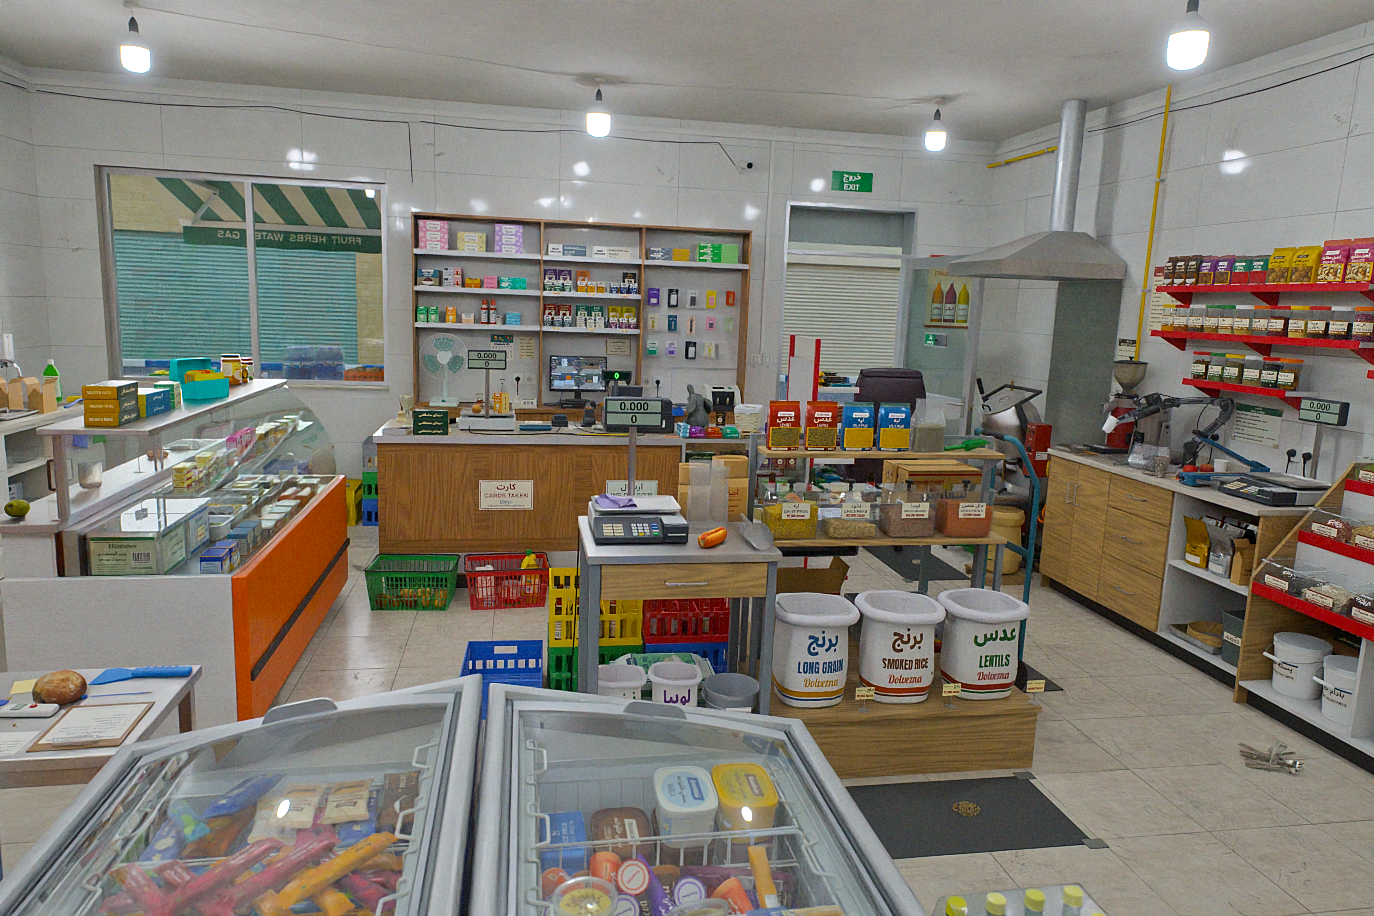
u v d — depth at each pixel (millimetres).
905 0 4018
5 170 5760
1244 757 3551
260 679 3306
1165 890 2708
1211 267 4773
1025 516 5998
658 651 3810
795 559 5506
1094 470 5107
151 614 3089
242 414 6602
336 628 4513
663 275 6970
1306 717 3690
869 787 3204
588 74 5560
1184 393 5195
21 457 5304
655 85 5775
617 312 6892
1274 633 4021
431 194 6581
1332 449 4255
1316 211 4355
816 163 7050
